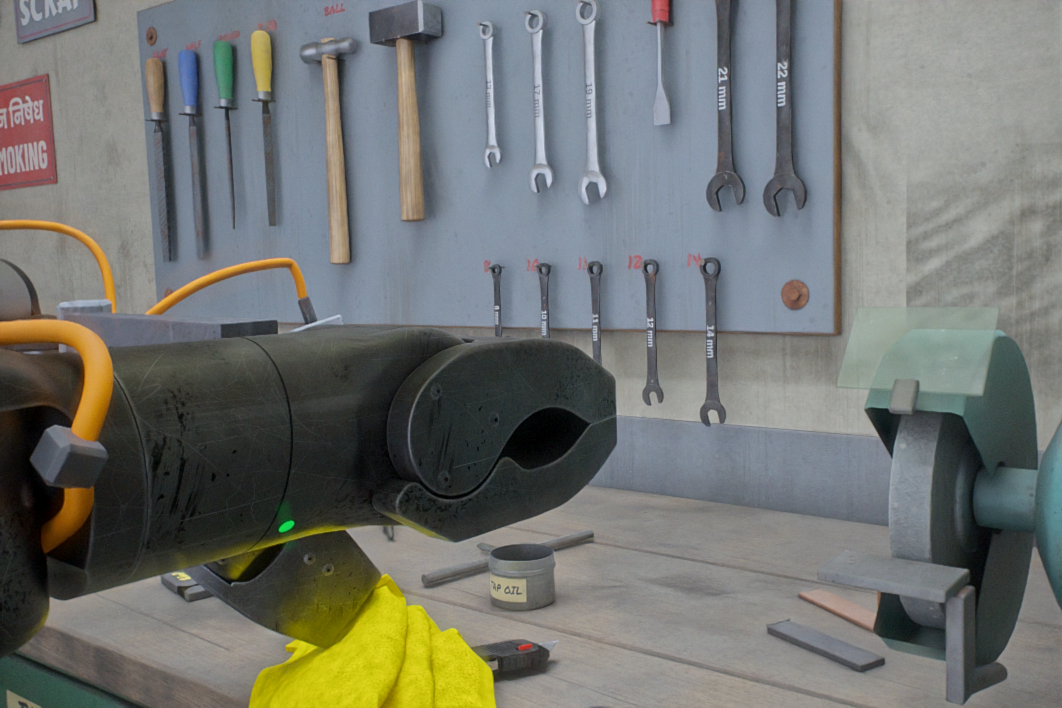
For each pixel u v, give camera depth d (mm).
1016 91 989
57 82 2082
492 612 852
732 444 1209
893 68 1057
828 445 1136
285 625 658
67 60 2050
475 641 787
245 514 281
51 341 270
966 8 1010
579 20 1241
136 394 262
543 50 1304
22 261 2240
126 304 2001
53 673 915
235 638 812
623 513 1164
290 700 644
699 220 1187
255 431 280
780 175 1100
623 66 1233
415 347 325
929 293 1054
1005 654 735
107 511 249
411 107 1409
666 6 1169
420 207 1422
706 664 730
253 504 282
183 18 1769
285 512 293
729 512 1155
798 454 1158
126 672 793
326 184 1582
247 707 698
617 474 1315
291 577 659
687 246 1200
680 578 924
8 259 2278
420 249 1470
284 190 1645
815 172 1097
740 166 1150
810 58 1089
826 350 1127
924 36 1036
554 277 1325
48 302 2187
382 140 1498
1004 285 1010
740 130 1146
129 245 1975
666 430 1264
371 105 1505
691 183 1190
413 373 322
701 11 1163
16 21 2140
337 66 1525
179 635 823
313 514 303
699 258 1191
